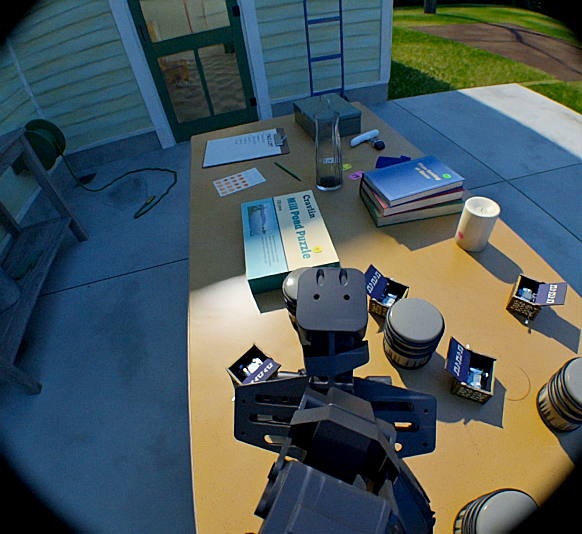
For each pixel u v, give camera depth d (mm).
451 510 351
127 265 1876
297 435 168
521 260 627
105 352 1442
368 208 804
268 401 245
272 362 484
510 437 400
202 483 411
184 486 1007
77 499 974
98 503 968
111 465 1069
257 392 233
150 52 2506
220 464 429
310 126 1113
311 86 2736
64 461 1081
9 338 1283
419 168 769
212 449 445
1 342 1270
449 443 411
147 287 1723
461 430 420
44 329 1582
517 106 2935
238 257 737
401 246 699
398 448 417
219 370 538
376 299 560
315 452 157
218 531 366
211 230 824
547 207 1803
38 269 1614
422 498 280
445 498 362
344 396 181
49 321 1620
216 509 386
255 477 412
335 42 2790
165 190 2468
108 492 998
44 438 1150
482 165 2207
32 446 1123
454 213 755
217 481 412
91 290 1757
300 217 738
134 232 2113
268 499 115
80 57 2366
